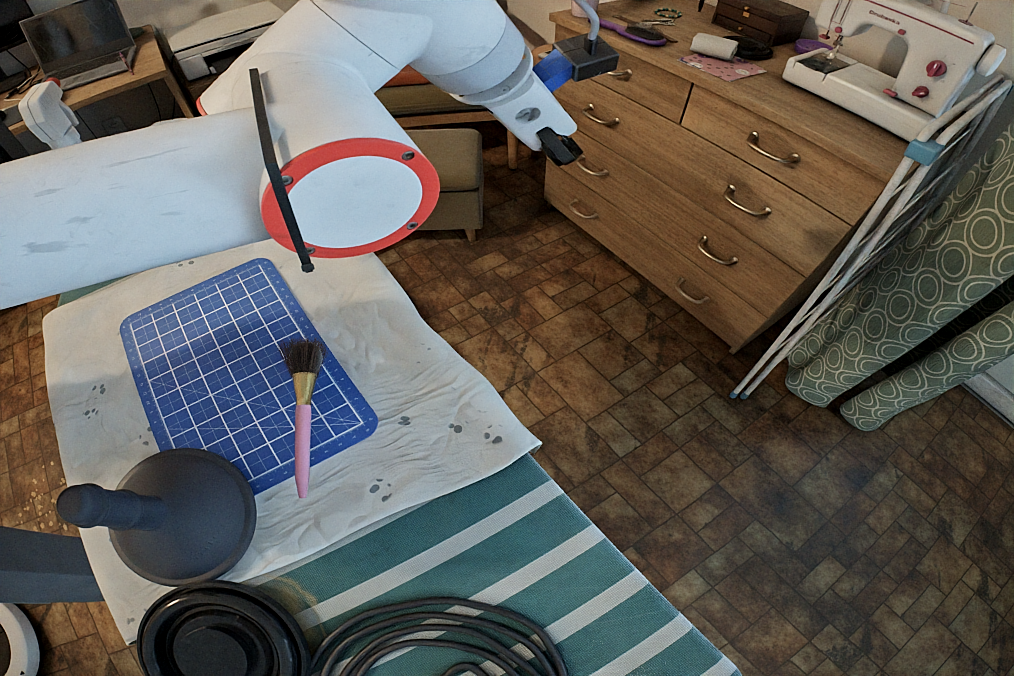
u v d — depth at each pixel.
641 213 1.338
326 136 0.188
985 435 1.119
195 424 0.377
